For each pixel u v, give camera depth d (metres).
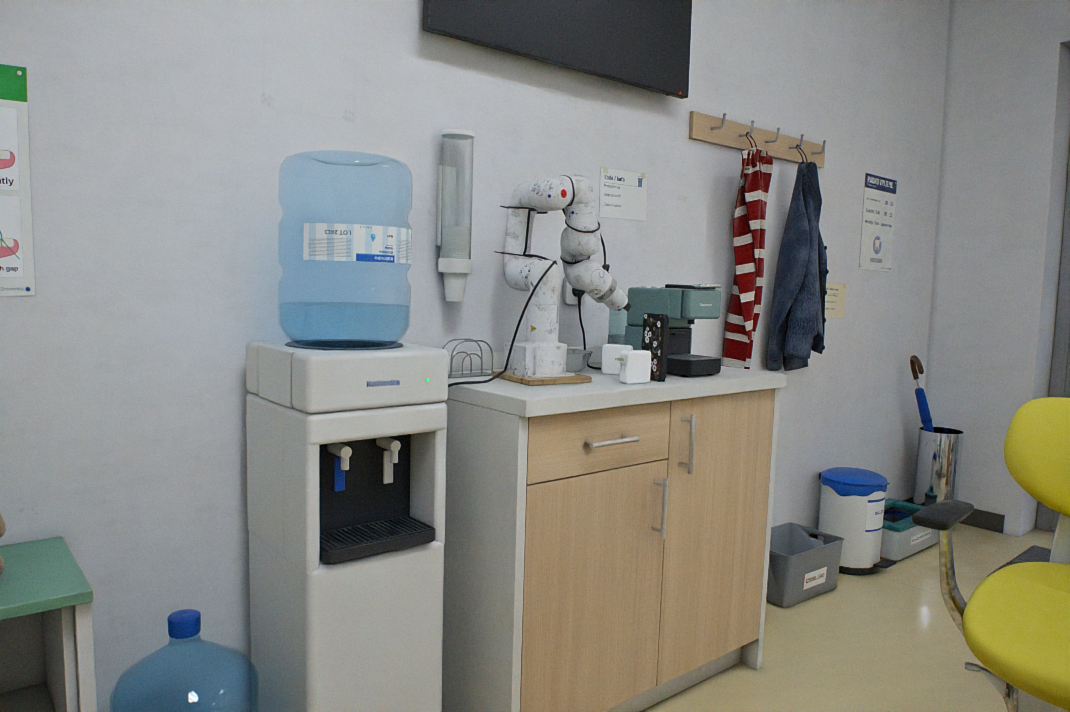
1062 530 1.660
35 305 1.433
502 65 2.067
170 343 1.596
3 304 1.400
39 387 1.450
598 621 1.832
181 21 1.549
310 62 1.730
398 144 1.892
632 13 2.255
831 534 2.976
